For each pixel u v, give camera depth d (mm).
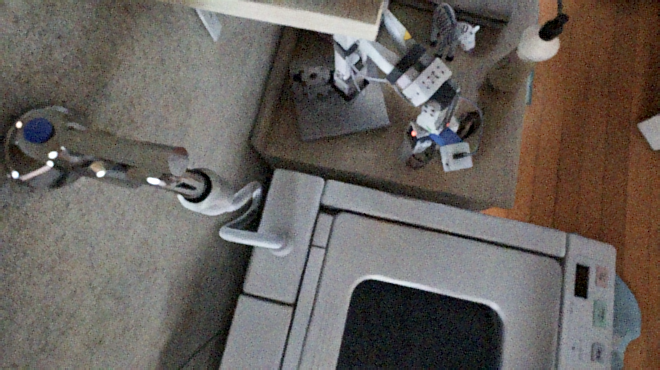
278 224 446
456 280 431
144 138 293
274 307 424
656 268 1336
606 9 1588
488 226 446
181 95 335
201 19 339
